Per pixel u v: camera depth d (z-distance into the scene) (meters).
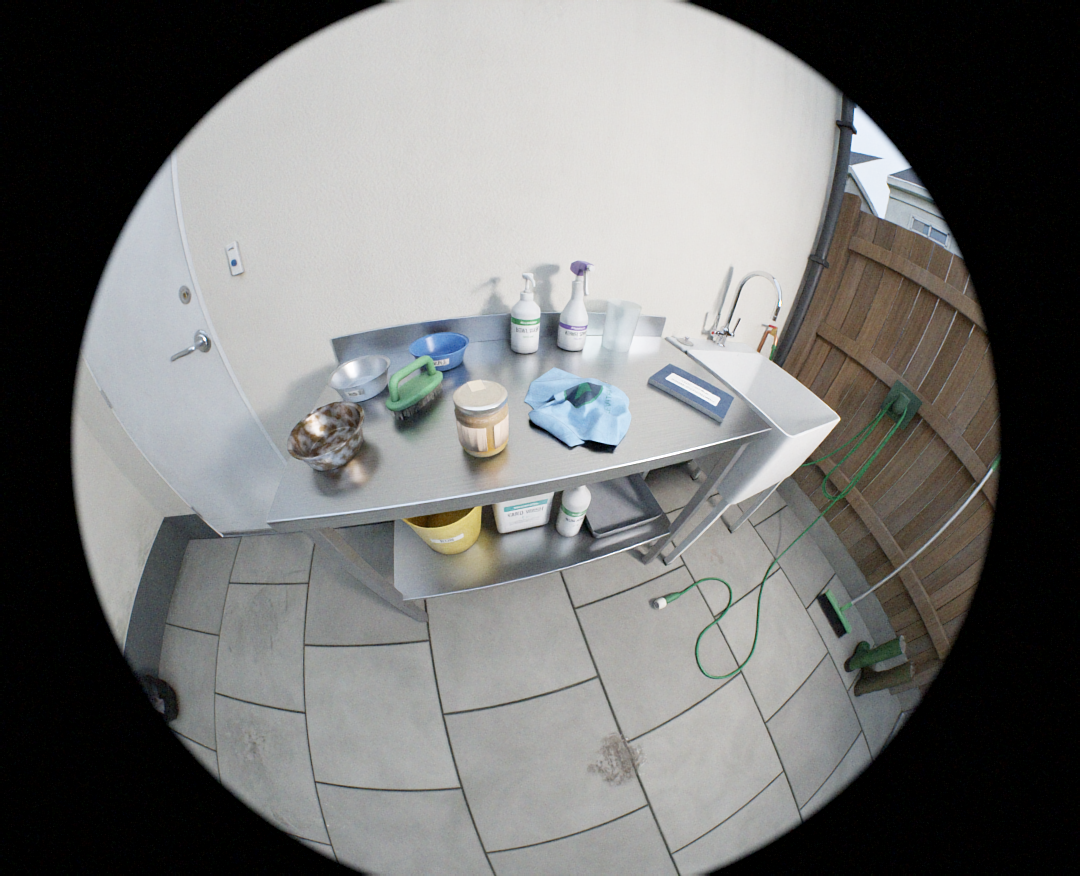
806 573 1.033
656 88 0.320
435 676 0.767
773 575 1.058
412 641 0.854
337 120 0.252
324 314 0.572
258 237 0.357
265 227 0.351
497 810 0.397
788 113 0.288
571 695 0.747
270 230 0.363
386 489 0.376
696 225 0.653
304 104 0.181
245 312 0.458
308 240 0.429
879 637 0.569
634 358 0.754
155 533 0.580
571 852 0.258
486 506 1.013
